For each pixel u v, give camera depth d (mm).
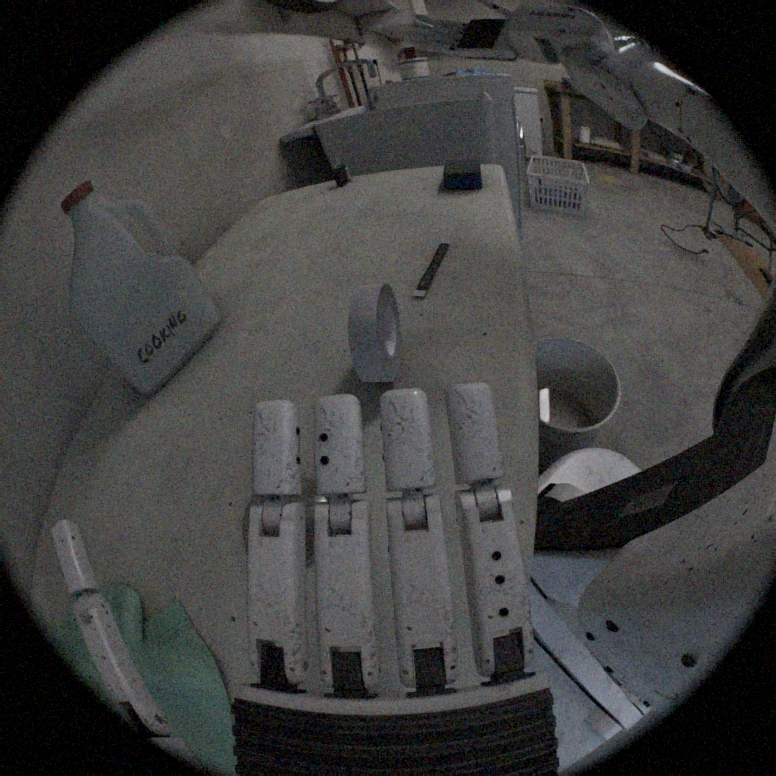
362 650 62
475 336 272
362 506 87
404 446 90
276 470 89
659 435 850
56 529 63
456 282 322
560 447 762
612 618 80
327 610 68
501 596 68
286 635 64
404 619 66
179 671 122
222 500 223
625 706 213
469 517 81
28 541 204
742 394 108
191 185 521
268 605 69
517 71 2193
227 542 201
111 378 381
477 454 89
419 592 70
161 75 301
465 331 277
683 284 1232
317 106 814
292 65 689
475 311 290
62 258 284
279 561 76
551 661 332
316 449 92
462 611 151
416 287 329
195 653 143
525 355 250
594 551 192
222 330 363
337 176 597
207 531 208
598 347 1123
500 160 1251
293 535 82
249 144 653
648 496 177
